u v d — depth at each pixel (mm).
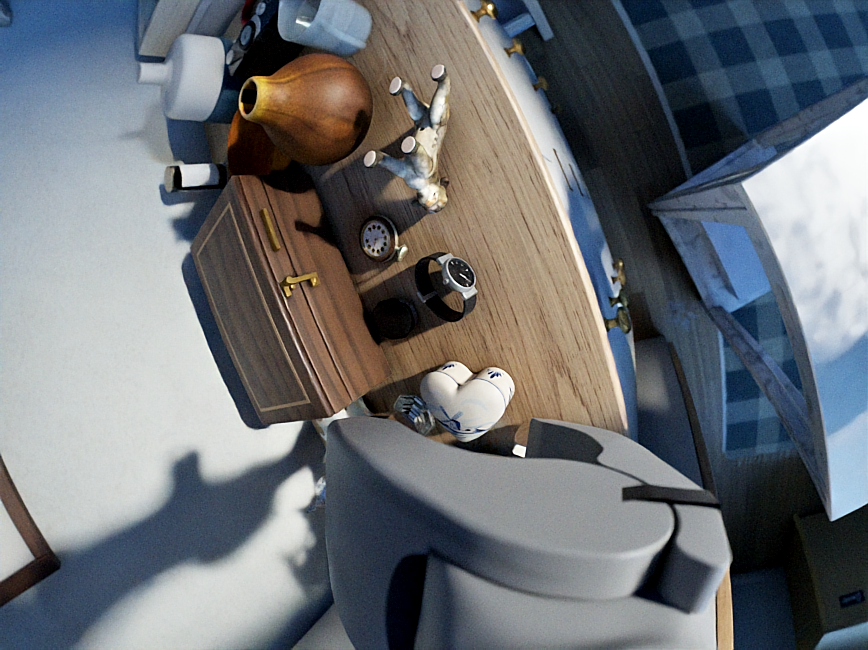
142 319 364
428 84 264
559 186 383
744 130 651
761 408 833
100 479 266
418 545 62
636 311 991
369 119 275
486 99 246
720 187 223
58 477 221
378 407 429
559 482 71
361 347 360
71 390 264
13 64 160
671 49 672
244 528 402
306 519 488
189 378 404
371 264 360
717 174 640
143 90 381
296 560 447
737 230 587
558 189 367
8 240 205
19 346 213
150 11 342
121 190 354
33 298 236
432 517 60
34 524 169
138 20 328
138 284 366
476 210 283
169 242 414
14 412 192
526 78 556
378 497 72
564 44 823
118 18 312
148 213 390
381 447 85
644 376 786
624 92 796
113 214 342
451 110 263
